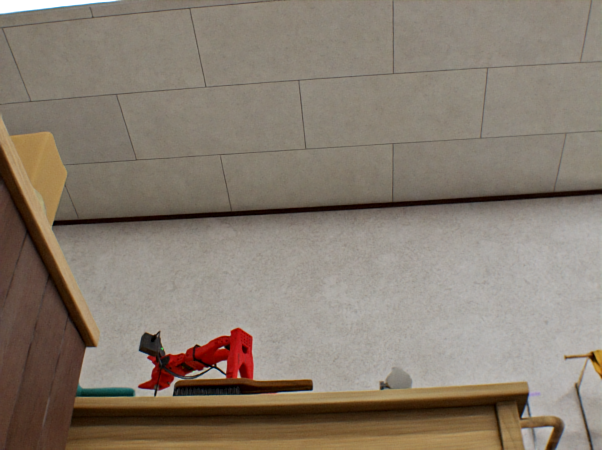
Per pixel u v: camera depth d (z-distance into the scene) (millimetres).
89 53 3580
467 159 3963
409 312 3687
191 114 3824
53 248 1086
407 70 3577
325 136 3892
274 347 3643
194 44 3524
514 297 3664
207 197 4244
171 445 1278
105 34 3500
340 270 3930
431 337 3568
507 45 3448
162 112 3822
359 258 3971
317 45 3500
